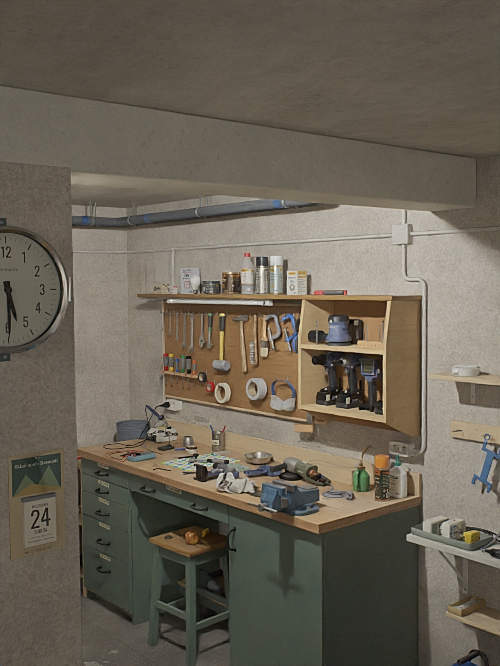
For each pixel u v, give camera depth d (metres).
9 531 2.017
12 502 2.016
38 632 2.079
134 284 5.366
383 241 3.723
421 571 3.647
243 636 3.653
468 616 3.285
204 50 1.746
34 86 2.049
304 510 3.344
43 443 2.066
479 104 2.307
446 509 3.526
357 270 3.854
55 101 2.122
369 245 3.789
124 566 4.424
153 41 1.677
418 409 3.595
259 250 4.388
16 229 1.939
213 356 4.705
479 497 3.394
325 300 3.930
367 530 3.410
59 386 2.087
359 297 3.571
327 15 1.523
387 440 3.762
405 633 3.603
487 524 3.370
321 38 1.667
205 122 2.435
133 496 4.379
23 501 2.018
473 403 3.390
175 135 2.368
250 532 3.579
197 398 4.851
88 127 2.186
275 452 4.331
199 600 4.454
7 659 2.028
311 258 4.086
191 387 4.887
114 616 4.542
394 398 3.486
